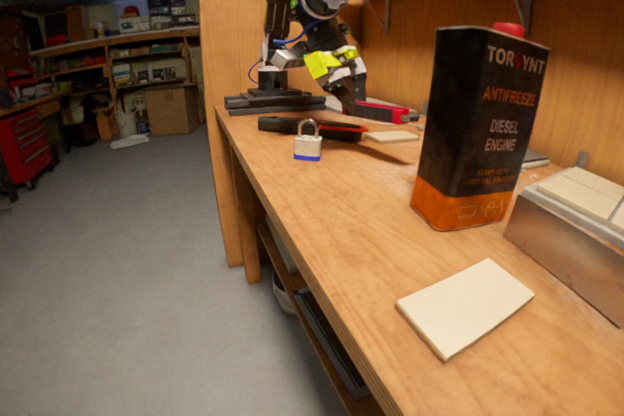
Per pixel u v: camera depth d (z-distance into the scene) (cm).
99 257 134.9
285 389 80.8
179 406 72.0
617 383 10.0
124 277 123.3
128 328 97.1
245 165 44.4
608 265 14.4
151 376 80.1
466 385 12.4
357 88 45.2
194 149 305.4
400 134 56.8
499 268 20.0
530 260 21.6
